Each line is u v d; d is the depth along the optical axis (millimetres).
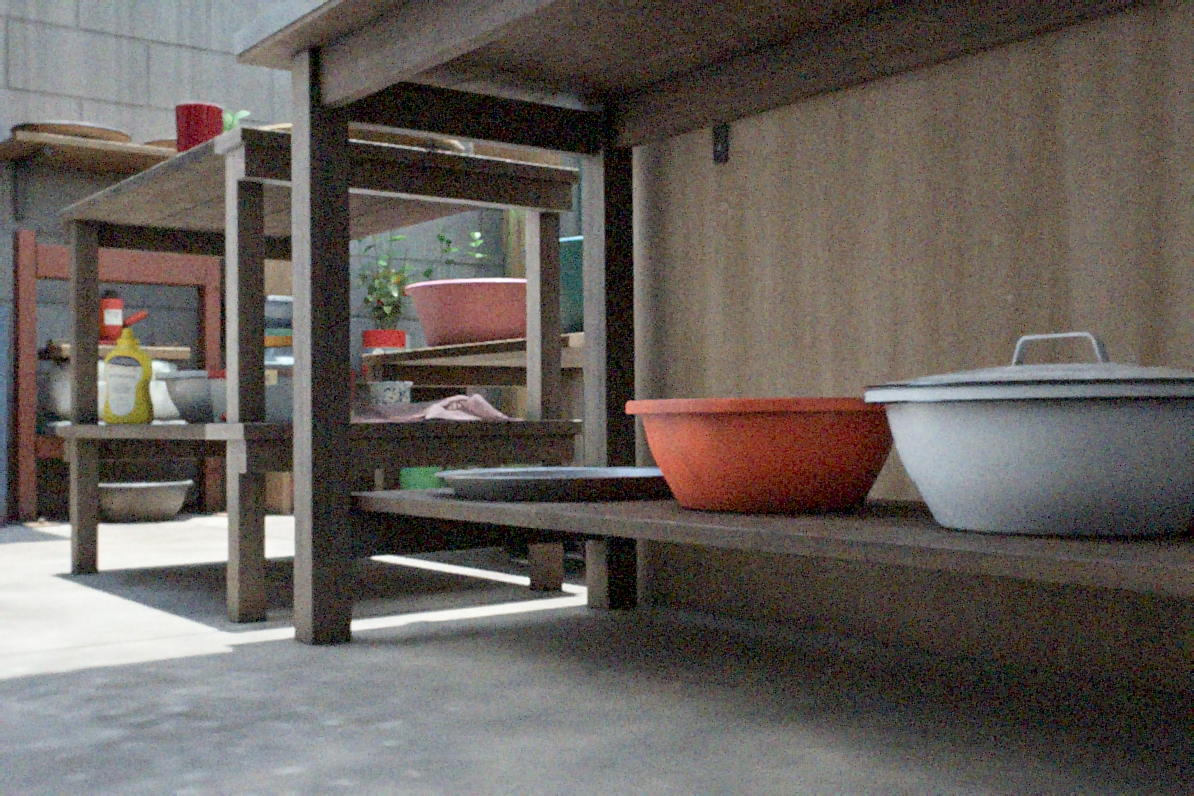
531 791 1078
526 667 1617
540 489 1643
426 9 1580
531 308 2355
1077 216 1540
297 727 1314
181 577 2609
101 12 4606
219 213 2638
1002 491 1093
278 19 1762
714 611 2039
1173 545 1020
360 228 2857
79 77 4556
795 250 1903
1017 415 1062
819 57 1752
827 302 1853
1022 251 1599
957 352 1674
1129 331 1487
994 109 1632
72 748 1242
